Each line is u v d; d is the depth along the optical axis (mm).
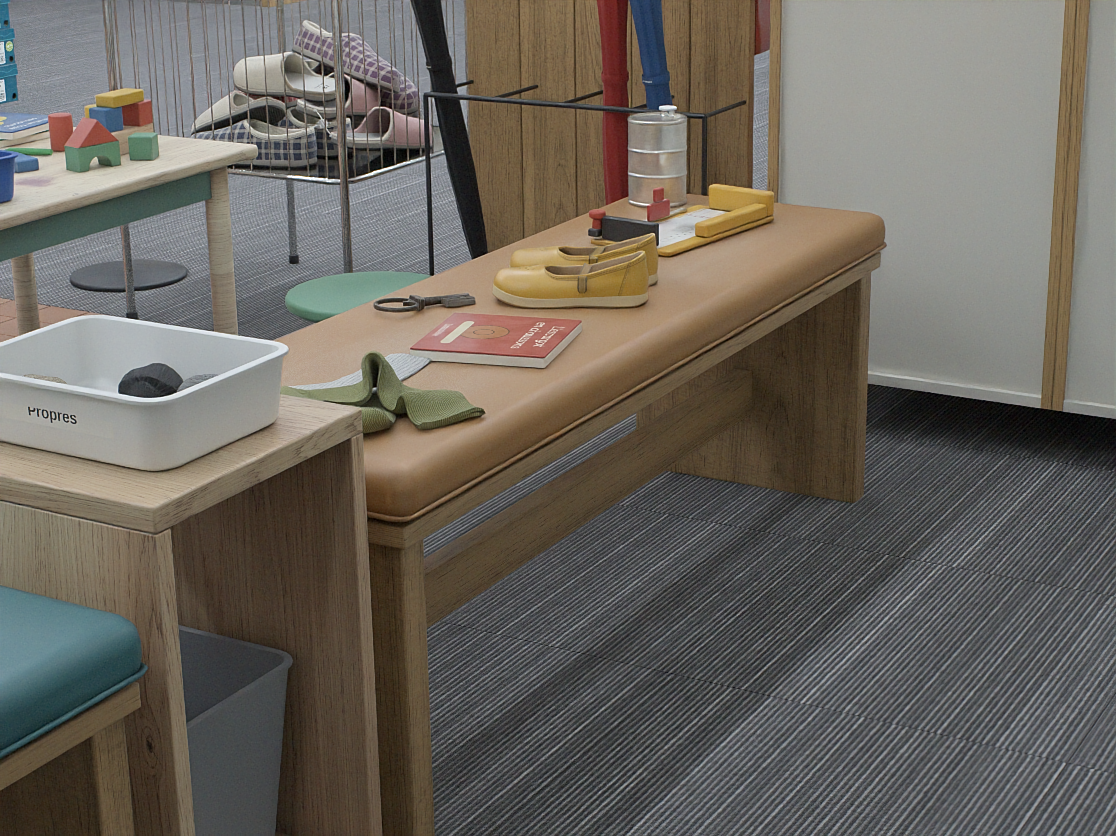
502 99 3603
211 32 8543
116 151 3293
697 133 3611
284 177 3889
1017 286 3218
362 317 2507
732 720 2444
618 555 2948
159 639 1714
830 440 3121
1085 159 3107
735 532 3027
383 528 2008
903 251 3299
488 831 2203
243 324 4170
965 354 3295
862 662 2592
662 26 3417
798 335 3098
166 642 1714
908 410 3564
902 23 3192
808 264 2785
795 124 3331
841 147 3302
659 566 2906
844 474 3125
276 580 2011
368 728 2010
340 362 2324
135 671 1659
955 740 2385
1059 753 2350
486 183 3863
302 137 3938
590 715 2463
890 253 3311
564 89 3721
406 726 2080
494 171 3847
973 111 3174
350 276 3402
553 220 3812
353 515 1937
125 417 1740
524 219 3843
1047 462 3297
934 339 3315
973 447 3372
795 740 2392
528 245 2855
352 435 1913
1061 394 3219
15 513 1760
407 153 3996
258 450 1806
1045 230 3170
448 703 2500
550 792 2283
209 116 4056
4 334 4131
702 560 2925
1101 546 2950
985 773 2307
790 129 3338
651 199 3066
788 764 2336
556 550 2970
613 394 2327
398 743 2092
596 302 2526
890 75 3226
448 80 3673
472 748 2386
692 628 2700
